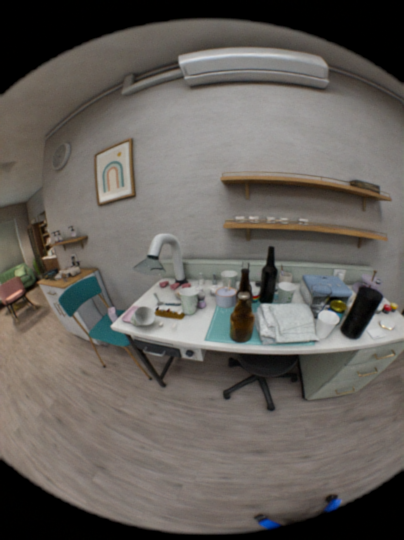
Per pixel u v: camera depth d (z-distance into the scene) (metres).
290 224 0.737
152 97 0.491
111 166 0.798
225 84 0.394
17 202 2.013
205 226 0.912
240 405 0.795
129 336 0.664
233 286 0.812
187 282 0.960
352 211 0.654
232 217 0.855
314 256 0.846
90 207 0.995
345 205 0.653
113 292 1.367
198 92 0.457
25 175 1.174
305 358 0.897
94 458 0.276
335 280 0.662
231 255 0.965
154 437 0.557
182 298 0.635
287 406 0.723
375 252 0.709
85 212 1.025
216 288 0.800
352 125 0.353
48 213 1.117
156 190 0.857
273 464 0.330
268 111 0.478
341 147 0.479
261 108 0.475
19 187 1.410
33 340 1.191
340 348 0.406
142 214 0.951
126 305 1.407
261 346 0.481
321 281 0.666
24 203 2.324
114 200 0.917
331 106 0.320
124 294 1.340
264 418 0.672
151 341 0.617
